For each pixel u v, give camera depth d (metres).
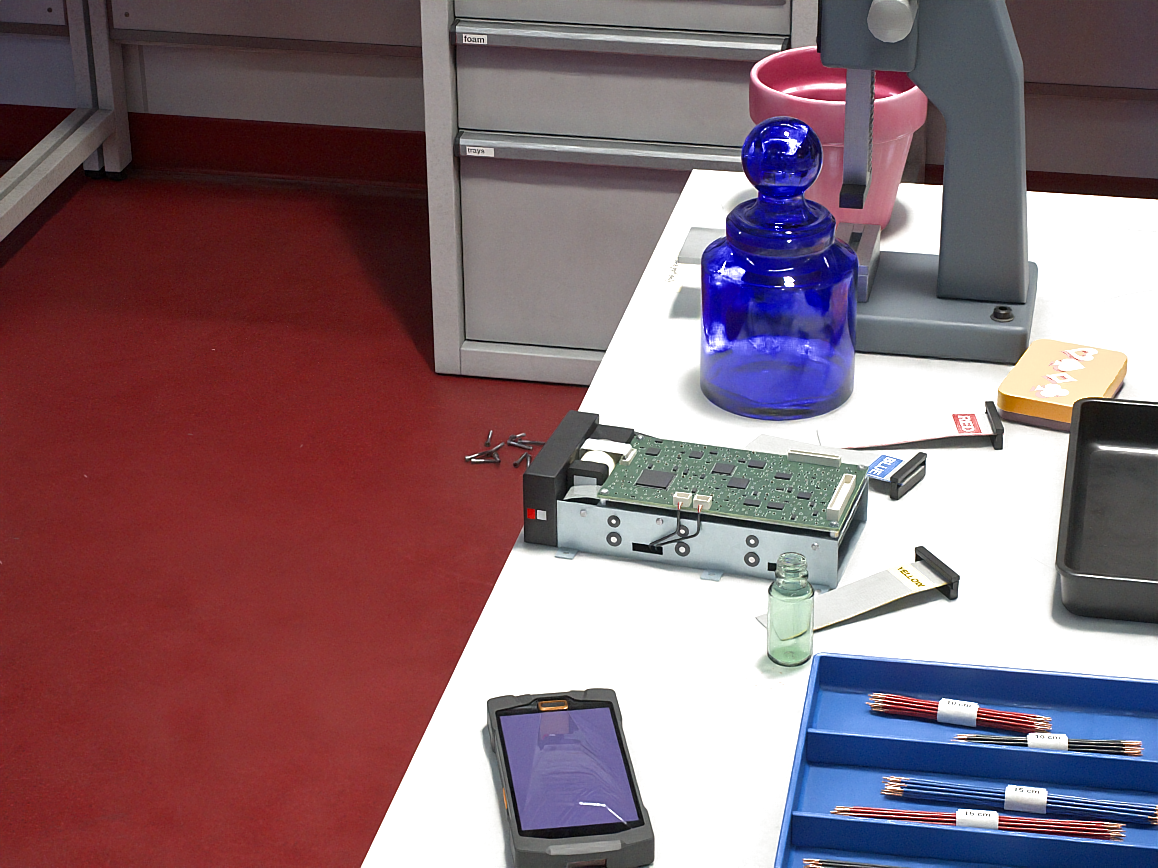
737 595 1.656
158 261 4.416
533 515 1.704
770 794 1.465
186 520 3.624
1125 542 1.704
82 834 2.980
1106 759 1.451
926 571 1.660
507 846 1.425
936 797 1.446
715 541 1.673
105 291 4.310
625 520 1.687
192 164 4.769
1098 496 1.759
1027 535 1.719
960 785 1.447
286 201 4.644
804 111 2.084
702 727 1.525
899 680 1.543
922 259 2.043
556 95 3.795
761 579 1.673
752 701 1.548
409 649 3.320
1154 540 1.706
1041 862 1.393
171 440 3.837
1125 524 1.725
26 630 3.373
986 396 1.899
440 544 3.556
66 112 4.775
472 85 3.815
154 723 3.179
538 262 3.919
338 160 4.704
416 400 3.942
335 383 3.997
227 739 3.146
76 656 3.316
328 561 3.519
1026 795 1.436
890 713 1.525
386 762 3.099
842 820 1.403
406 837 1.434
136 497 3.684
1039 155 4.432
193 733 3.158
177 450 3.808
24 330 4.179
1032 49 4.276
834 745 1.478
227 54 4.661
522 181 3.866
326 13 4.506
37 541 3.577
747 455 1.732
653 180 3.822
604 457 1.720
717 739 1.514
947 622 1.624
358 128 4.669
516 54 3.780
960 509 1.751
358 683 3.252
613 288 3.912
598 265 3.901
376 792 3.045
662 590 1.663
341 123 4.674
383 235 4.503
